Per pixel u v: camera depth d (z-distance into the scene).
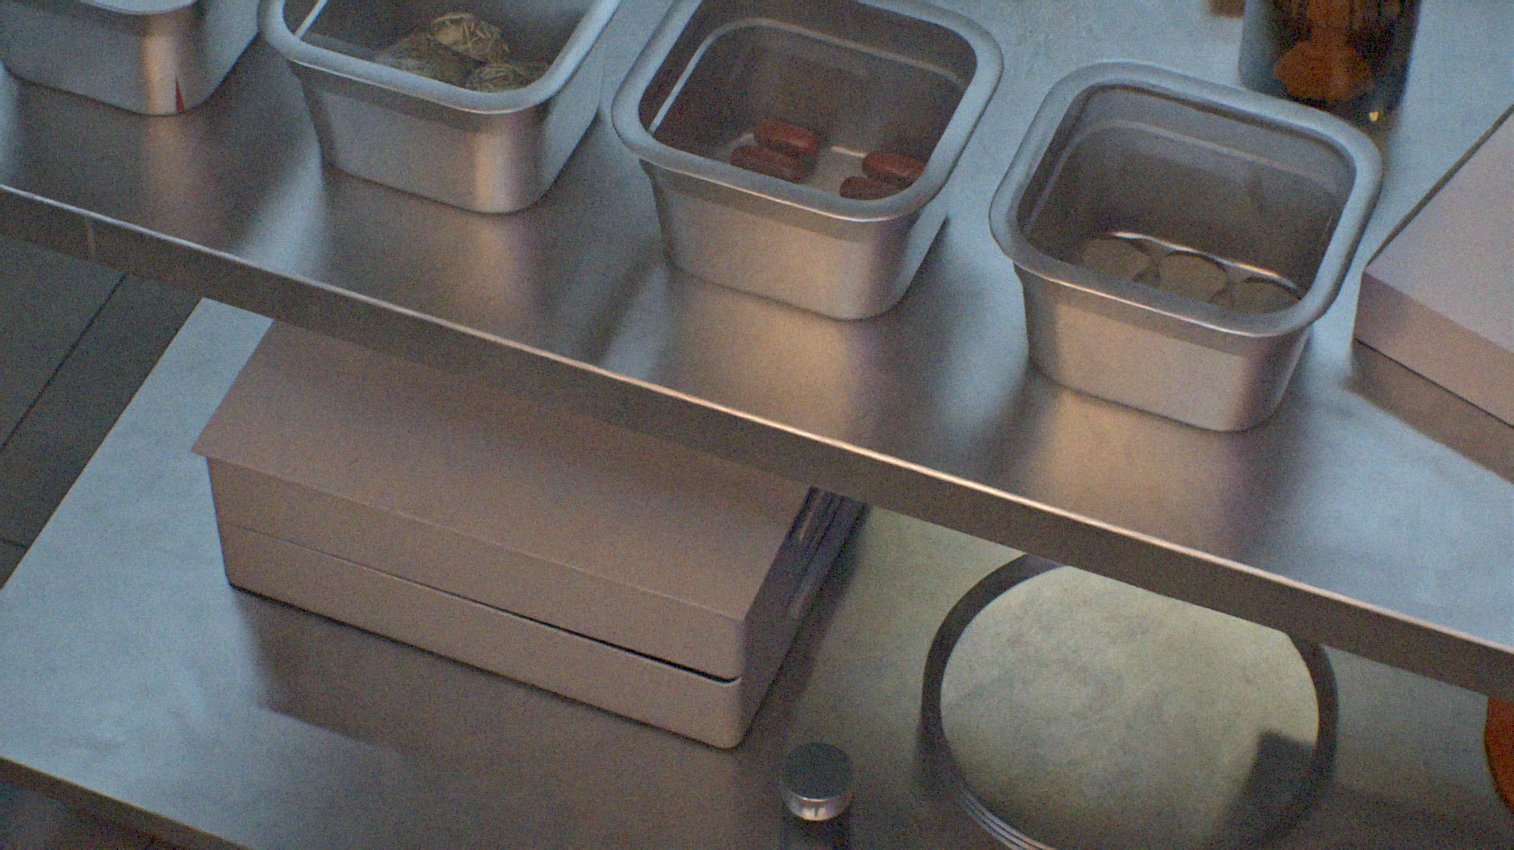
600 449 2.545
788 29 1.945
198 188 1.967
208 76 1.996
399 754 2.566
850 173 1.973
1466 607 1.779
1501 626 1.771
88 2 1.917
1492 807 2.535
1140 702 2.574
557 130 1.935
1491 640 1.766
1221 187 1.900
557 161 1.957
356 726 2.581
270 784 2.548
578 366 1.884
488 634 2.576
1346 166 1.850
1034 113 2.004
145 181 1.970
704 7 1.921
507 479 2.528
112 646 2.627
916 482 1.844
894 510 1.867
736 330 1.899
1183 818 2.509
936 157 1.839
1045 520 1.826
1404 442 1.849
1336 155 1.854
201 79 1.990
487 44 1.998
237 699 2.597
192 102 1.999
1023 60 2.032
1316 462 1.840
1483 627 1.771
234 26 2.005
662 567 2.477
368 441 2.550
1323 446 1.847
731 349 1.890
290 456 2.541
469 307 1.909
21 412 3.043
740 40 1.951
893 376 1.878
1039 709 2.570
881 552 2.686
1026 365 1.883
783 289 1.897
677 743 2.572
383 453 2.543
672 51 1.894
